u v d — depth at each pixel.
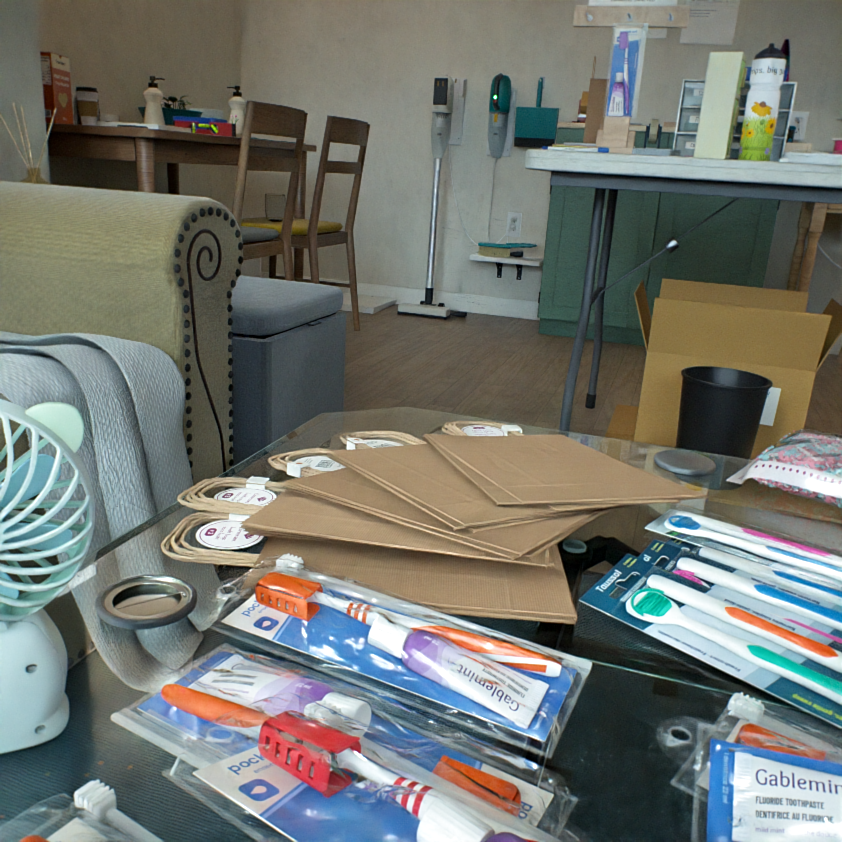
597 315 2.319
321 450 0.722
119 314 1.127
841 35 3.248
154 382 1.043
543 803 0.340
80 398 0.939
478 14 3.669
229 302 1.214
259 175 4.234
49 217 1.117
